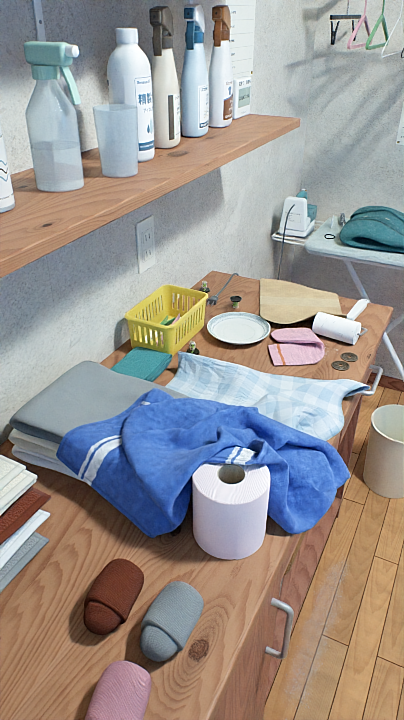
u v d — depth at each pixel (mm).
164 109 962
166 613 652
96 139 1010
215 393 1098
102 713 559
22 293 935
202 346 1262
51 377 1064
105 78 991
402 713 1342
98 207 706
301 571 1574
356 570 1686
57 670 642
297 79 1898
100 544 794
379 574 1674
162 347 1200
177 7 1140
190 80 1036
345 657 1459
